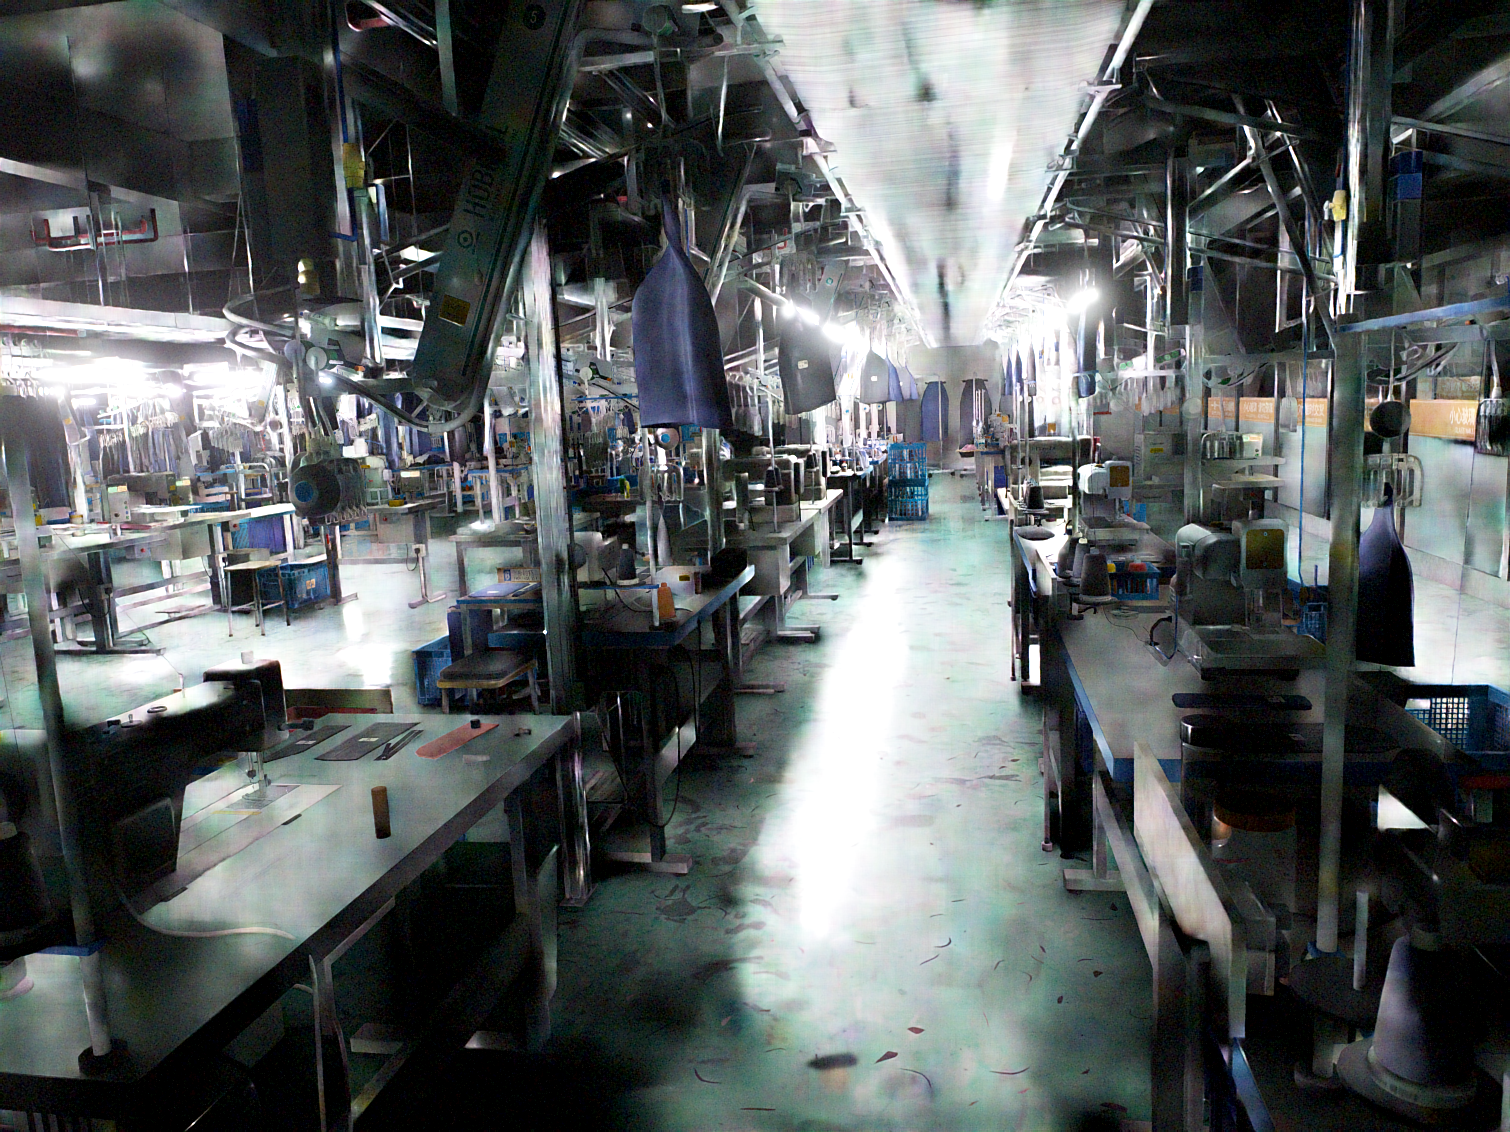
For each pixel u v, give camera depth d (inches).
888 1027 92.70
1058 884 117.99
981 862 124.45
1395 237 87.17
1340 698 34.45
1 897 40.03
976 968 101.54
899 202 164.13
